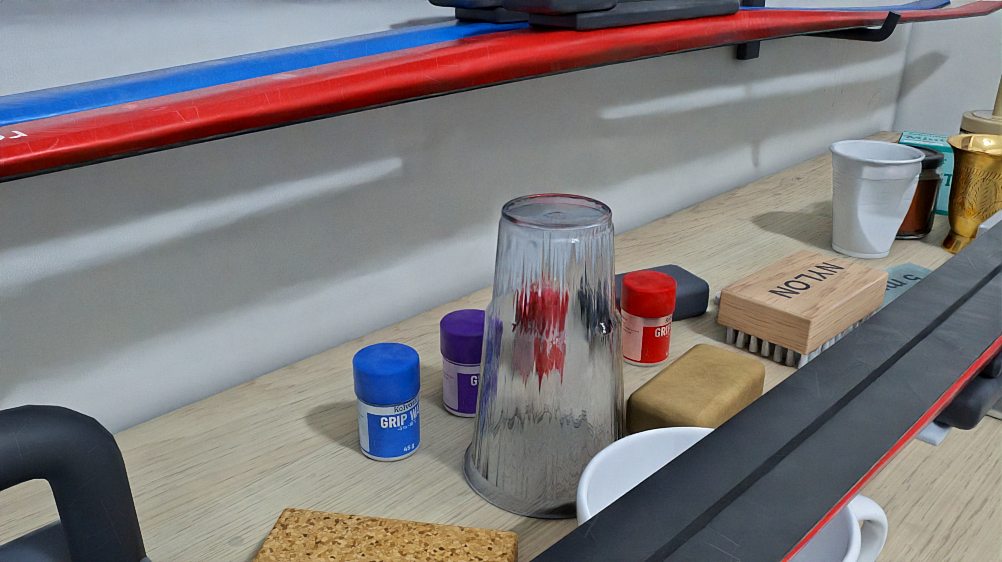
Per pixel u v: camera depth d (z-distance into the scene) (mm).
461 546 361
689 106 859
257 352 556
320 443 484
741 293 583
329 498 437
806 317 549
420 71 418
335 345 603
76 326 464
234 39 484
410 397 457
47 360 457
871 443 265
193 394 529
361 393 454
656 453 382
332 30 530
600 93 746
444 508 430
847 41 1094
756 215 879
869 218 748
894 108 1285
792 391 295
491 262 702
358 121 564
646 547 216
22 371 449
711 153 918
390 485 448
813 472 249
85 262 458
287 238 548
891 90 1256
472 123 642
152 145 327
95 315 470
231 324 535
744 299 580
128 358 491
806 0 981
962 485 450
